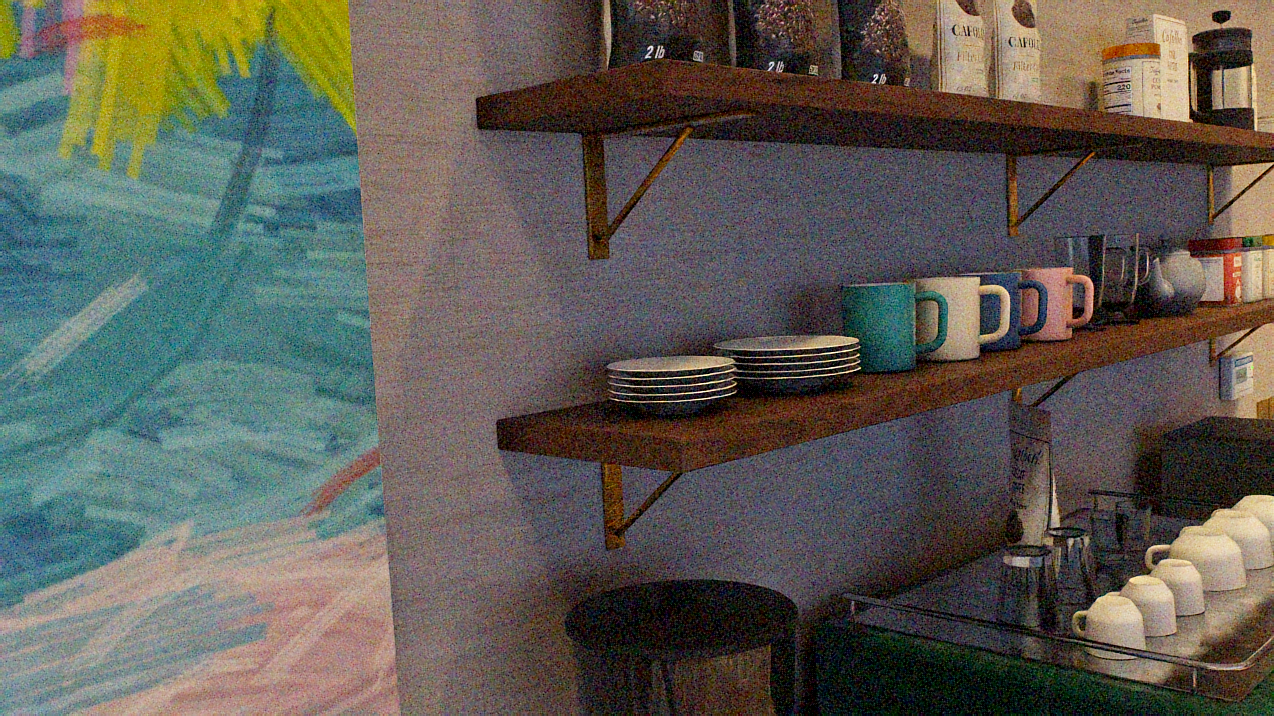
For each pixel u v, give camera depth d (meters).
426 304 1.019
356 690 0.928
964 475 1.686
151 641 0.810
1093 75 1.962
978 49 1.437
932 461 1.622
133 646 0.801
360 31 0.965
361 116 0.968
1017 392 1.782
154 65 0.800
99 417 0.781
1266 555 1.452
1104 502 2.037
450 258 1.036
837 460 1.461
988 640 1.252
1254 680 1.095
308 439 0.893
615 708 1.197
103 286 0.780
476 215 1.055
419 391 1.017
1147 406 2.163
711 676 1.302
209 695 0.841
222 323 0.841
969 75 1.426
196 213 0.825
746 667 1.345
